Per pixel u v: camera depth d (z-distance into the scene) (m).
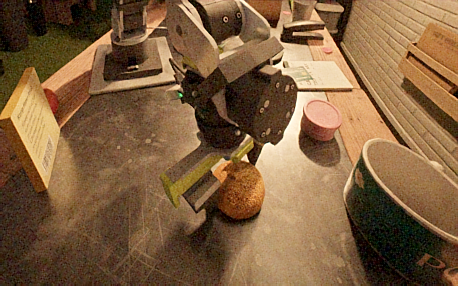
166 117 0.394
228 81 0.159
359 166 0.226
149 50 0.549
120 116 0.391
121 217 0.239
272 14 0.802
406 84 1.143
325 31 0.713
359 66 1.678
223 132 0.215
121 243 0.219
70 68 0.523
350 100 0.413
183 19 0.200
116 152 0.319
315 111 0.351
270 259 0.209
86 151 0.317
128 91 0.458
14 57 1.972
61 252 0.215
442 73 0.898
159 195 0.262
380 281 0.202
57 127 0.341
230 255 0.211
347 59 1.897
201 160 0.216
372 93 1.420
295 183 0.273
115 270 0.203
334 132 0.330
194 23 0.185
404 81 1.157
